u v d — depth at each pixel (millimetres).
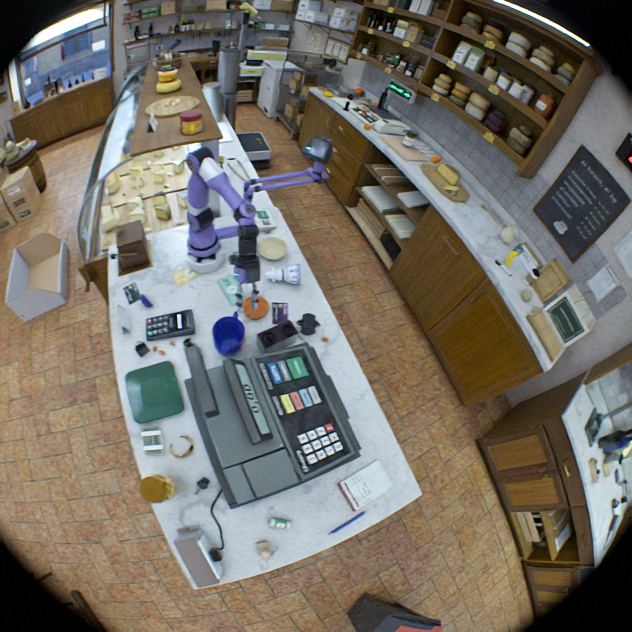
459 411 1902
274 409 653
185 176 1408
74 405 1378
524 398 1853
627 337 958
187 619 827
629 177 709
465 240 1507
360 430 833
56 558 740
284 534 631
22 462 1018
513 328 1336
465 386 1776
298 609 1023
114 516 1105
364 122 2046
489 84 1168
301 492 706
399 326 2184
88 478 1174
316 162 866
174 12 2194
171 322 856
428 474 1625
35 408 1256
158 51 2701
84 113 2694
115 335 818
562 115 872
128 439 1390
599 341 1177
